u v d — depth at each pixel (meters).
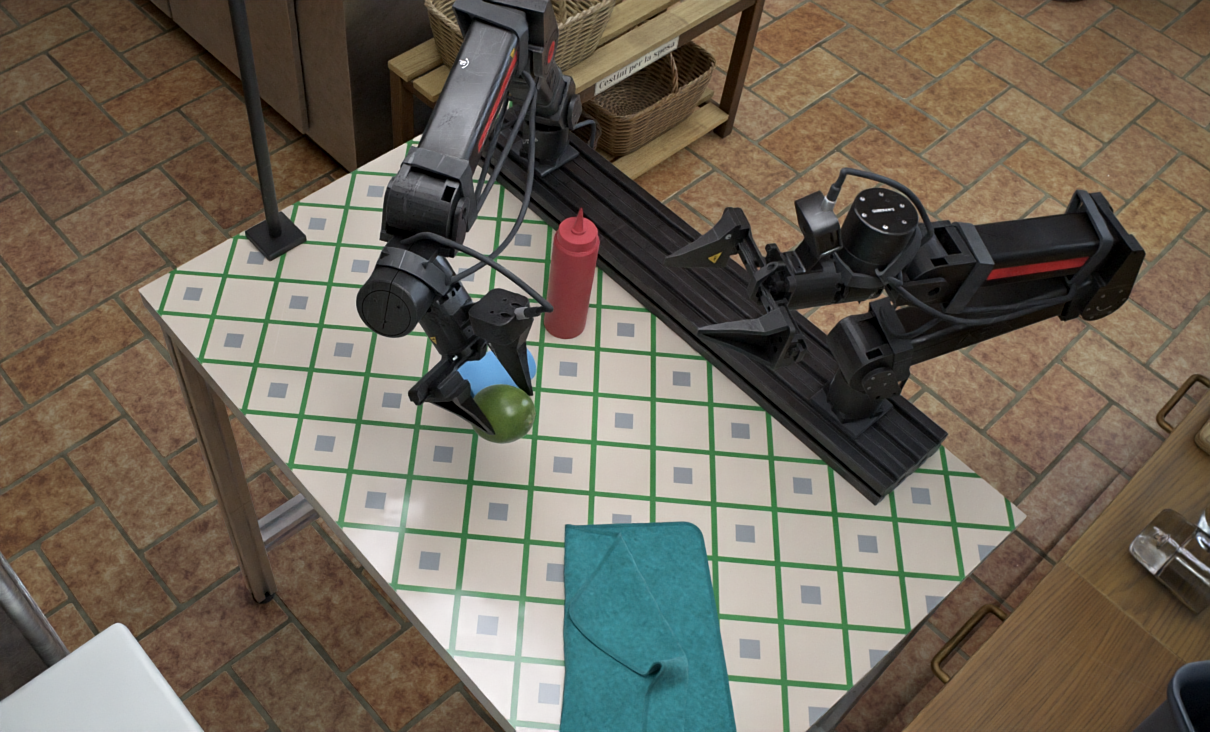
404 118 2.497
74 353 2.552
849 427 1.303
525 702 1.161
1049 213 2.834
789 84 3.107
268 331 1.437
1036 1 3.362
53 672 1.223
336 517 1.284
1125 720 1.155
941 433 1.306
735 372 1.384
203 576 2.237
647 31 2.461
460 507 1.293
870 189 1.056
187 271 1.494
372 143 2.687
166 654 2.141
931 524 1.282
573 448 1.339
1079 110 3.071
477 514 1.287
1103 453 2.414
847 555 1.259
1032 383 2.525
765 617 1.216
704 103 2.961
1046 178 2.909
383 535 1.271
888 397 1.249
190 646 2.151
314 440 1.343
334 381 1.393
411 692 2.103
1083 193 1.159
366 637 2.166
